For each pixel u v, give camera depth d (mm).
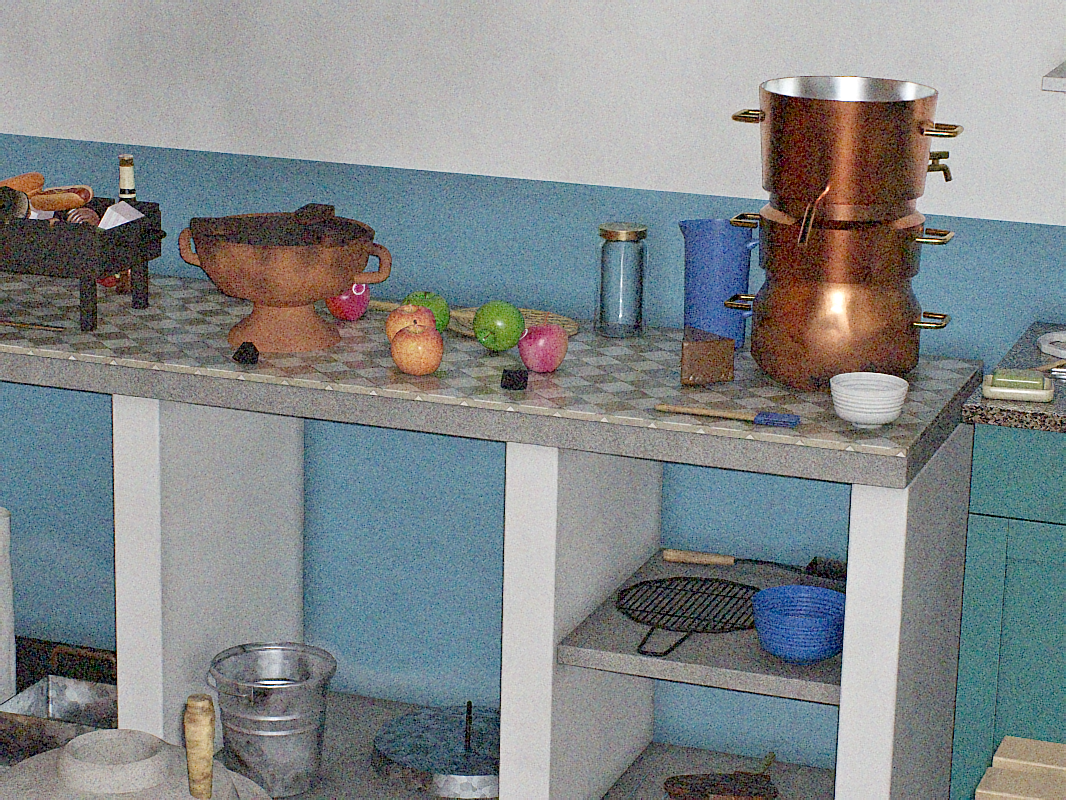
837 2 4126
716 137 4241
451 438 4521
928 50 4095
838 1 4125
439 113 4393
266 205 4539
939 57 4092
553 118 4327
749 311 4189
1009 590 3694
